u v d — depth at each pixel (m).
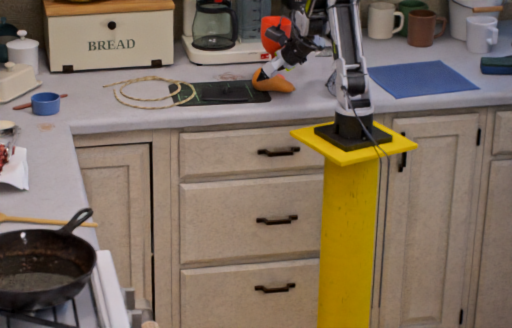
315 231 3.696
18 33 3.728
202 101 3.545
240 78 3.719
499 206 3.753
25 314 2.530
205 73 3.763
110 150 3.525
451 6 3.986
